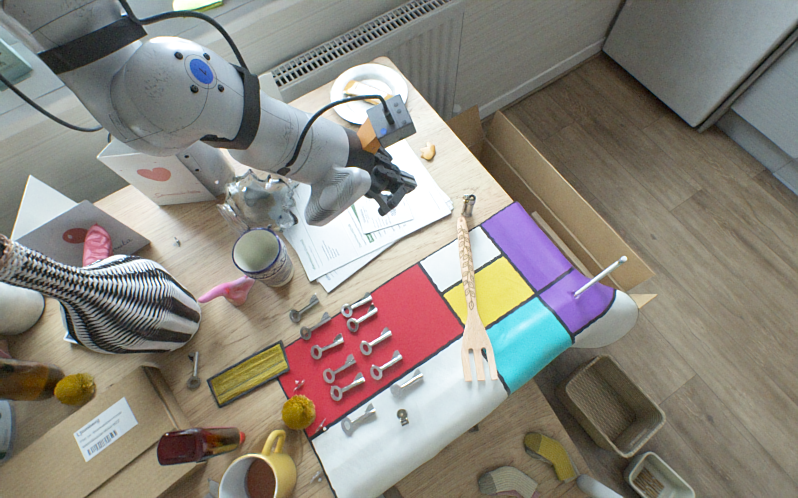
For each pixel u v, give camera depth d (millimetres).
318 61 969
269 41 929
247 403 664
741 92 1493
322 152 406
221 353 696
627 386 1254
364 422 646
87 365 695
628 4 1565
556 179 1117
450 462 880
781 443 1274
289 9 895
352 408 655
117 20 281
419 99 887
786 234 1532
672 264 1503
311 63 956
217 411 661
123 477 596
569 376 1322
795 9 1201
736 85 1468
